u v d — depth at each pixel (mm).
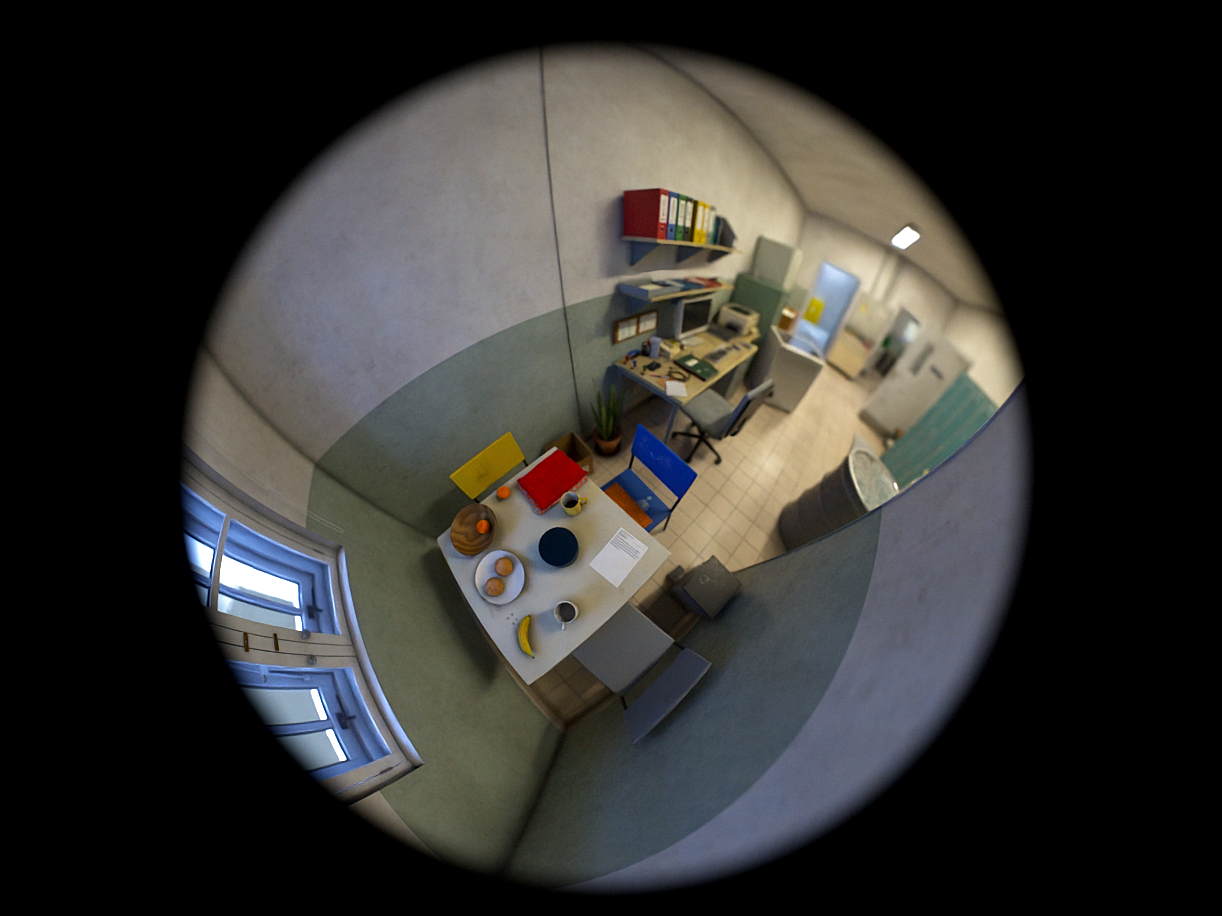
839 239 1642
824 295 4180
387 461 898
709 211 815
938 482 199
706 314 1706
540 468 1081
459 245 547
